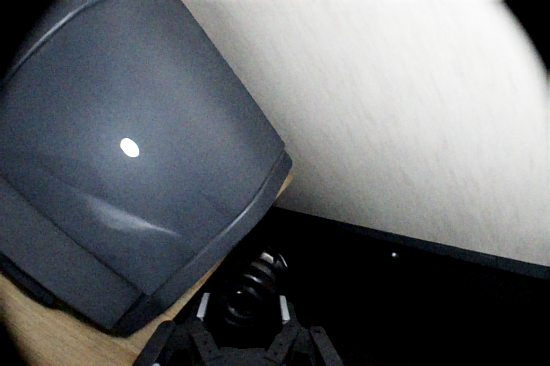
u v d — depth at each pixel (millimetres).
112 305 195
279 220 942
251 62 289
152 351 159
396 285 684
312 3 189
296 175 425
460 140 194
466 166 207
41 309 260
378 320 1098
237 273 213
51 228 169
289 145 370
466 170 209
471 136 185
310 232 818
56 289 172
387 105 217
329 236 737
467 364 779
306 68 245
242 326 220
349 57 206
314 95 265
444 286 519
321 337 189
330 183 374
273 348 168
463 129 185
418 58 170
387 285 726
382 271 676
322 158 340
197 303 223
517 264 241
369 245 612
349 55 205
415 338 941
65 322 274
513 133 160
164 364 167
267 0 212
